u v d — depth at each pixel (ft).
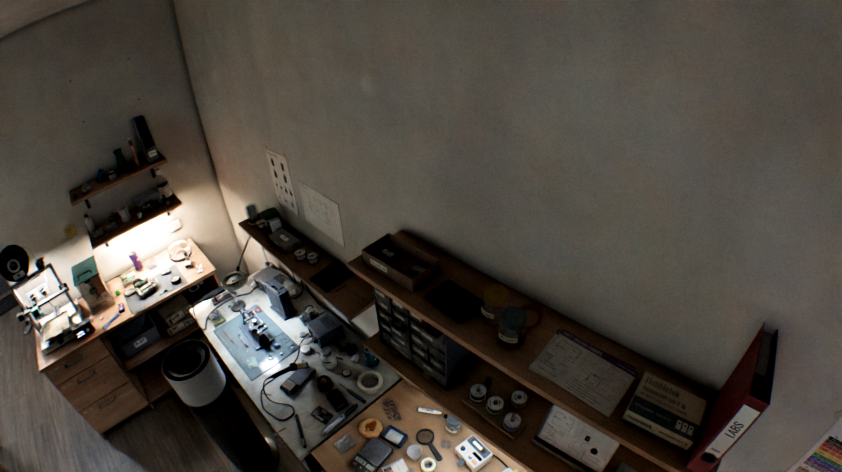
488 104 2.912
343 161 4.693
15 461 6.026
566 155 2.631
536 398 3.883
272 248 6.331
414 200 4.056
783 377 1.940
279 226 6.593
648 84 2.018
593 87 2.276
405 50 3.244
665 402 2.293
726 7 1.503
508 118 2.842
